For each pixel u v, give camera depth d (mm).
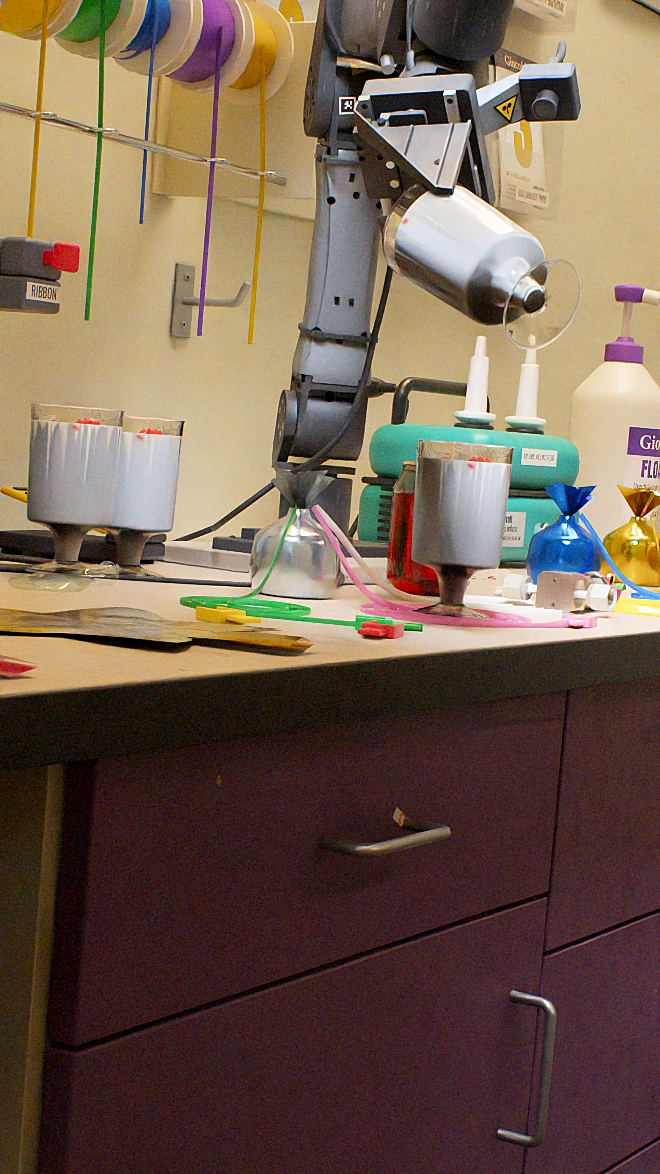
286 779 1179
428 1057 1364
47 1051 1048
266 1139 1203
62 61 1906
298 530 1549
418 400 2527
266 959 1182
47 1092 1048
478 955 1409
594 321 2920
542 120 1435
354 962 1268
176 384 2108
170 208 2068
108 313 2003
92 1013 1048
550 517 2176
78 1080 1044
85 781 1032
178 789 1090
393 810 1287
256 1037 1182
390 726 1273
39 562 1660
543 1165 1539
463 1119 1418
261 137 1934
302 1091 1232
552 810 1484
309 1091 1239
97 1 1724
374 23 1586
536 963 1489
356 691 1173
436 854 1342
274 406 2263
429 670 1243
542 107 1413
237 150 2003
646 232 3035
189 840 1104
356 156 1739
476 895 1397
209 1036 1141
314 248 1778
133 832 1061
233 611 1314
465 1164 1428
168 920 1095
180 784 1091
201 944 1124
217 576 1705
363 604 1511
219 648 1172
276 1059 1203
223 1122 1162
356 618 1346
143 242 2037
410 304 2485
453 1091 1400
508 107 1425
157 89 2029
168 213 2066
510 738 1414
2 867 1046
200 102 2023
